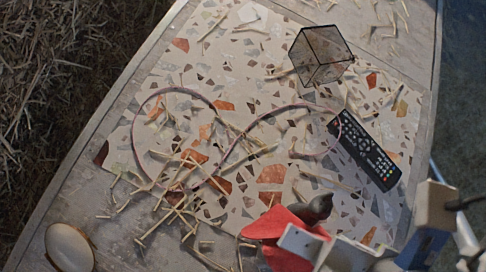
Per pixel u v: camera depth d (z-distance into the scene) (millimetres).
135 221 531
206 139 607
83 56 718
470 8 2707
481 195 229
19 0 419
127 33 900
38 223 491
